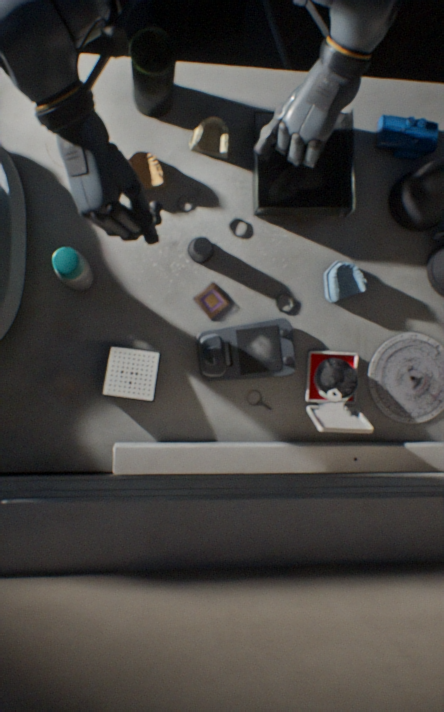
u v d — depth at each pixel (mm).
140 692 319
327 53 728
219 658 357
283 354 943
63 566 497
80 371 920
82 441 920
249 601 443
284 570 510
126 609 425
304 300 968
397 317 989
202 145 930
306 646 374
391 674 342
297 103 774
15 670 339
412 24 1861
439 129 1001
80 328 920
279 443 944
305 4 746
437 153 1000
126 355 910
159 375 936
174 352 939
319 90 758
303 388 967
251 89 958
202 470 904
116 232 676
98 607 428
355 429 885
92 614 416
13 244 856
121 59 931
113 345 914
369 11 676
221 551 514
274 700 313
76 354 919
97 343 924
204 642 377
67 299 918
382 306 986
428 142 968
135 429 931
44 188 914
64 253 775
